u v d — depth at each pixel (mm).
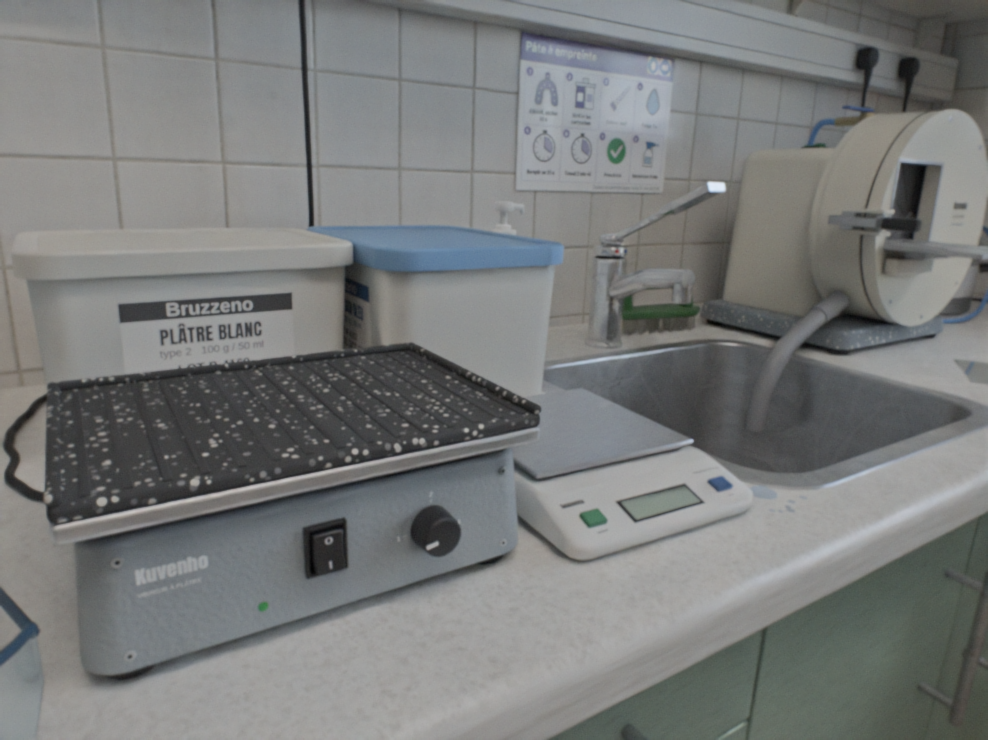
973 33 1420
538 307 644
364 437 340
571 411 566
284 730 279
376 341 609
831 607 519
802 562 425
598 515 420
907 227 818
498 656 327
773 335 1058
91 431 337
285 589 328
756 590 398
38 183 666
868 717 613
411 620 352
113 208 706
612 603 372
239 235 653
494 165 940
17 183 657
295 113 782
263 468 304
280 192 794
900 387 797
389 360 485
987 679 784
